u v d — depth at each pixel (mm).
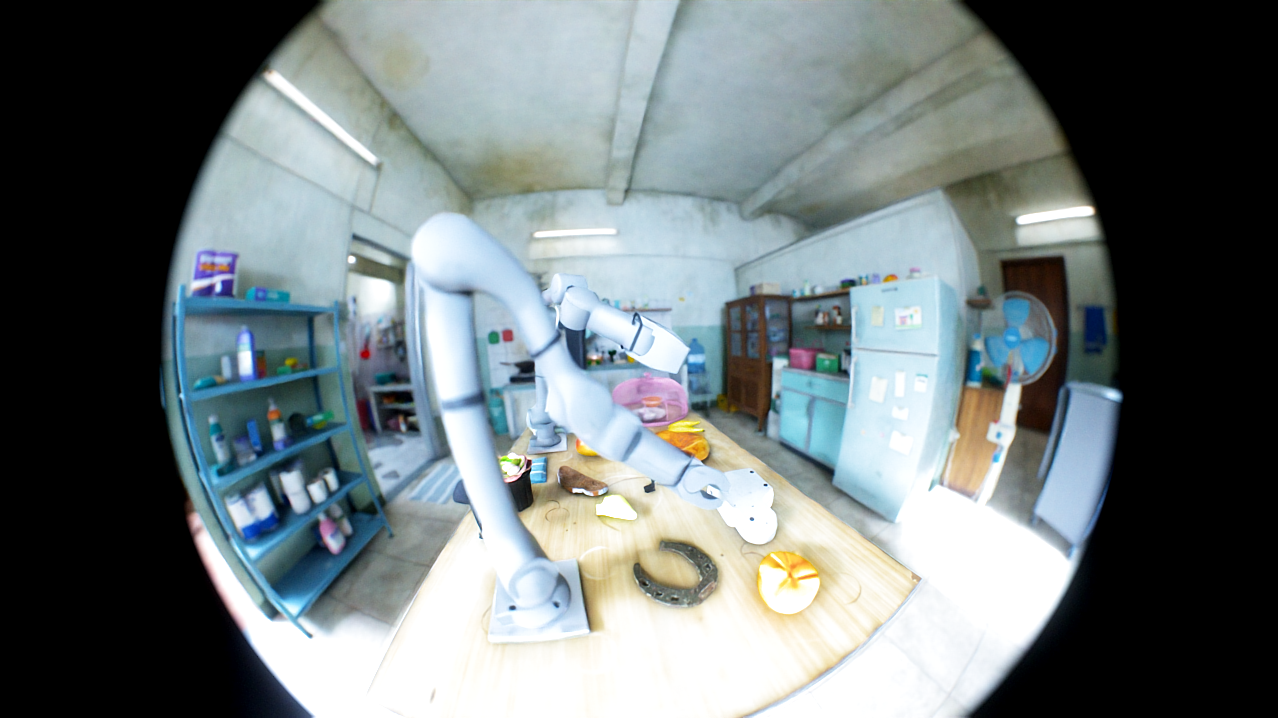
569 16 568
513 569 179
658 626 208
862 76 651
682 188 2978
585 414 265
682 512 455
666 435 804
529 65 903
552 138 1804
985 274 1090
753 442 2238
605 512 443
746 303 2504
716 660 149
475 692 79
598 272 3059
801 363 1809
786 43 655
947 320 655
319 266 629
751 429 2566
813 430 1628
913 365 761
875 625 114
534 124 1555
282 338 422
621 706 99
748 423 2755
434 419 1878
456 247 154
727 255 3374
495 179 2263
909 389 783
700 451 654
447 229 146
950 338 682
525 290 221
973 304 705
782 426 2010
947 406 749
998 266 877
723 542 356
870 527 840
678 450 364
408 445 2055
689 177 2695
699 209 3223
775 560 253
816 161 1732
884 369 936
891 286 843
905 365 807
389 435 2226
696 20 629
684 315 3335
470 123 1295
